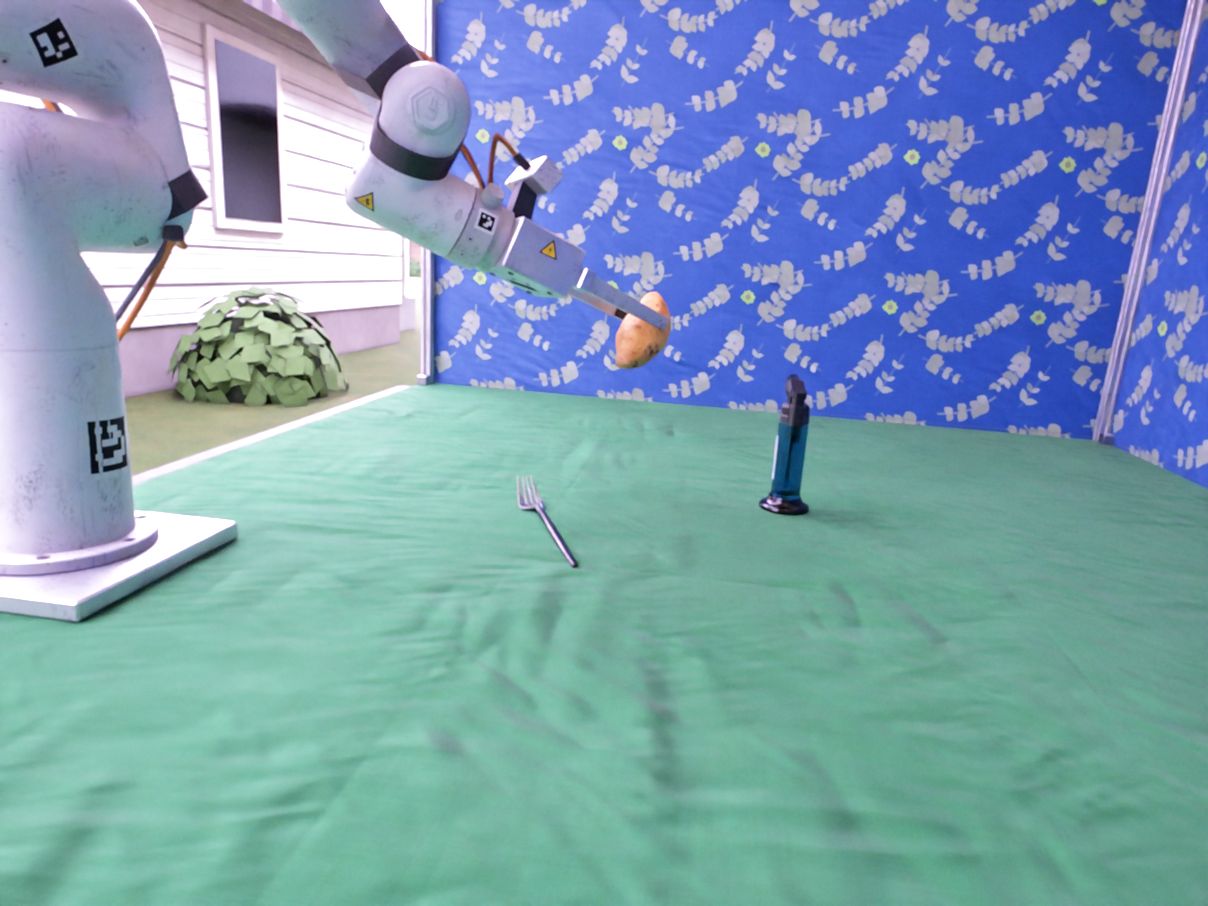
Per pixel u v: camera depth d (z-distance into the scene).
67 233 0.527
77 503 0.562
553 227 1.455
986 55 1.296
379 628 0.534
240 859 0.327
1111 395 1.380
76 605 0.511
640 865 0.339
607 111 1.395
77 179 0.525
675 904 0.319
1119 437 1.358
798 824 0.371
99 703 0.428
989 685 0.513
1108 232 1.333
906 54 1.311
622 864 0.339
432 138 0.686
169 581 0.585
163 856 0.326
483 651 0.513
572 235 1.454
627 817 0.368
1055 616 0.630
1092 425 1.410
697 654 0.528
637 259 1.448
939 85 1.315
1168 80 1.270
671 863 0.341
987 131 1.322
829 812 0.380
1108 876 0.351
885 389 1.444
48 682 0.445
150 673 0.461
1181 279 1.216
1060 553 0.784
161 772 0.377
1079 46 1.275
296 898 0.310
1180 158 1.252
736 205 1.403
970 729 0.460
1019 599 0.659
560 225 1.452
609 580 0.642
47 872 0.314
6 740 0.393
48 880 0.310
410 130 0.678
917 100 1.325
